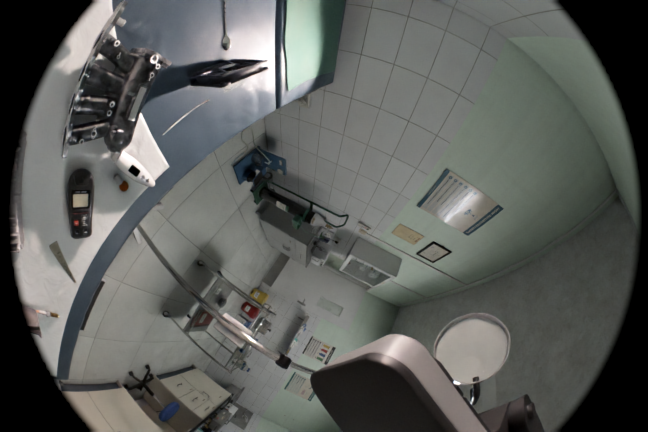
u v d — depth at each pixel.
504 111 0.559
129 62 0.098
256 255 2.770
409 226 1.642
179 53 0.195
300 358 2.883
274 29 0.356
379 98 0.928
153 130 0.249
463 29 0.384
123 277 0.686
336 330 3.276
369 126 1.111
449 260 1.686
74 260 0.120
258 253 2.812
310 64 0.613
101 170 0.163
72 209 0.104
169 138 0.300
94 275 0.179
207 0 0.142
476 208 1.092
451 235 1.431
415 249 1.853
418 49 0.596
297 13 0.359
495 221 1.056
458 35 0.425
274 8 0.290
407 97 0.839
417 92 0.787
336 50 0.699
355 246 2.145
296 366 0.405
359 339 3.207
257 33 0.322
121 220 0.247
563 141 0.364
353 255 2.082
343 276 3.801
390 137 1.097
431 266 1.924
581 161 0.300
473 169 0.920
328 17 0.478
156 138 0.267
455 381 0.139
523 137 0.567
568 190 0.470
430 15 0.415
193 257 1.394
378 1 0.461
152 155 0.275
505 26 0.191
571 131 0.284
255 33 0.317
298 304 3.346
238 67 0.283
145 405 0.615
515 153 0.661
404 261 2.141
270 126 1.515
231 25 0.243
